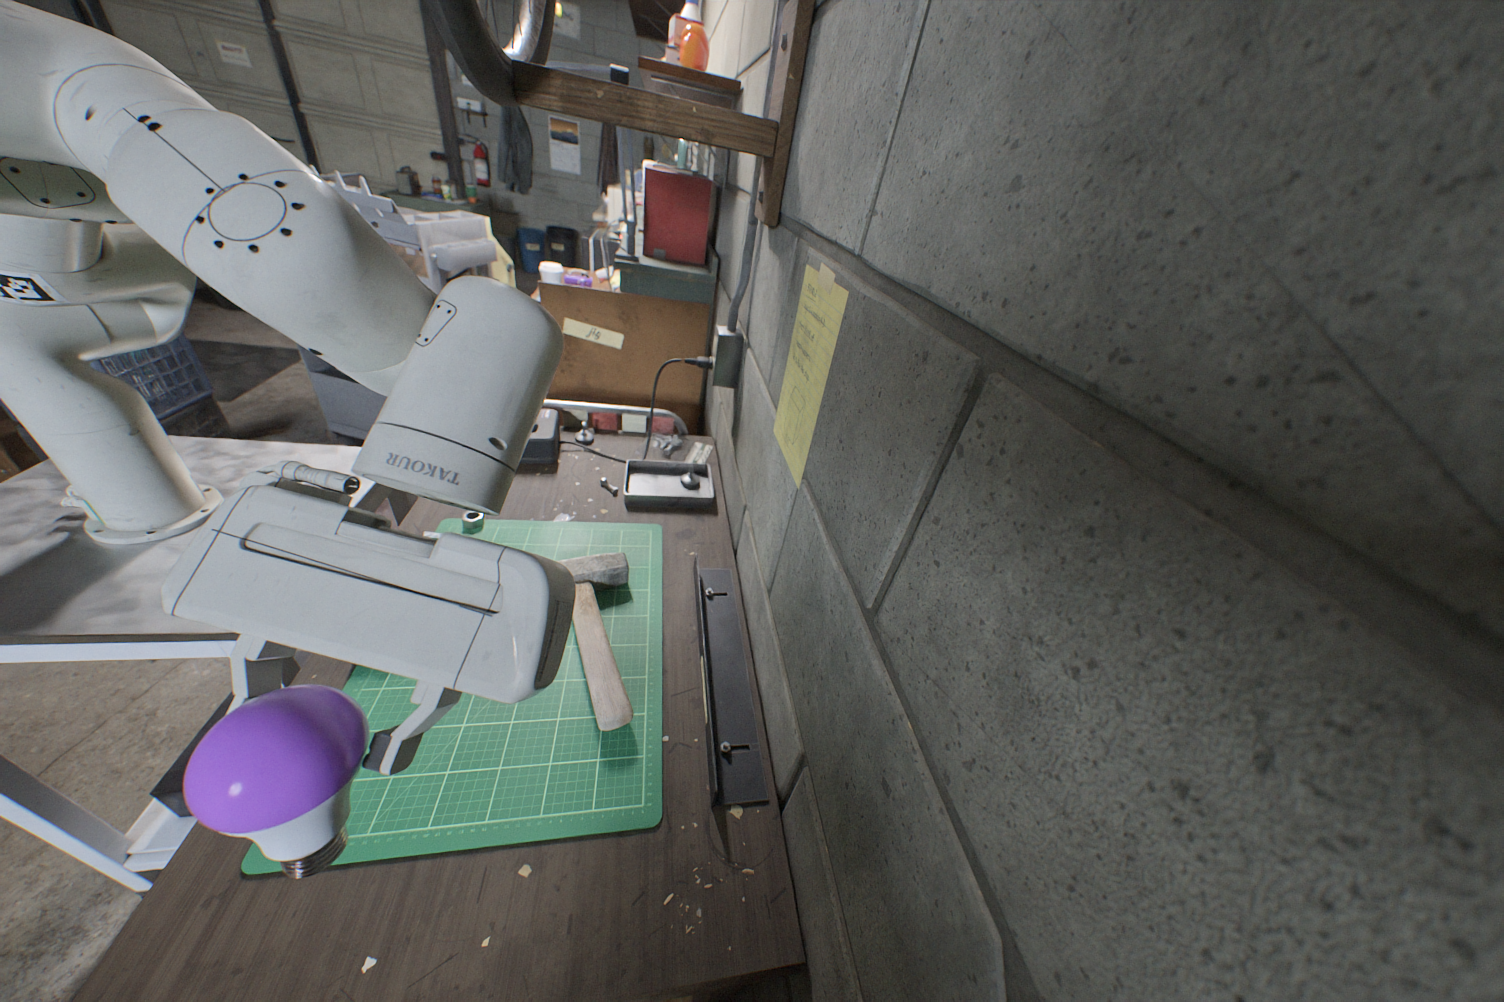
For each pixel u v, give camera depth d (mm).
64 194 354
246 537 248
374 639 236
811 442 476
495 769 495
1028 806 196
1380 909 103
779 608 563
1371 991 104
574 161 4787
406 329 276
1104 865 164
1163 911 145
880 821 312
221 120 233
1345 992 108
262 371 2542
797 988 449
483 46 438
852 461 379
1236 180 135
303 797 204
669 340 1258
